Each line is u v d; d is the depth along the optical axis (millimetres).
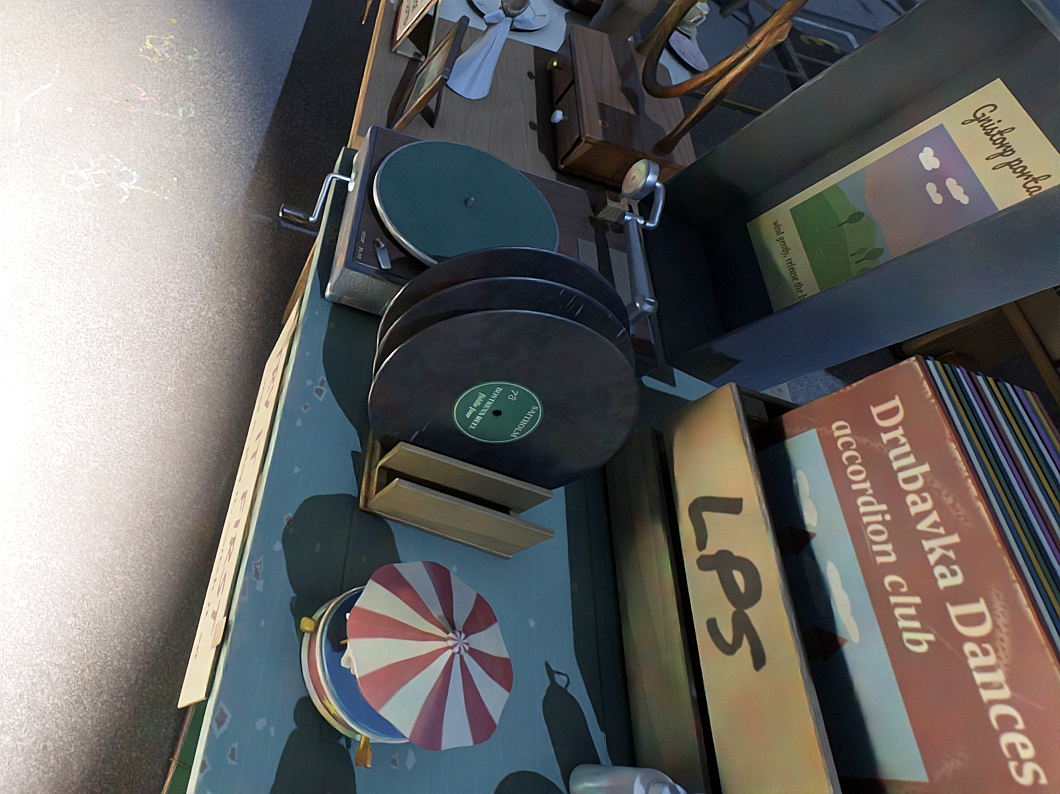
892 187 714
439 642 465
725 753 517
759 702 503
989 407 485
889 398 515
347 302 843
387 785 566
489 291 619
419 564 530
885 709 452
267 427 786
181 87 2257
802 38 3221
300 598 643
